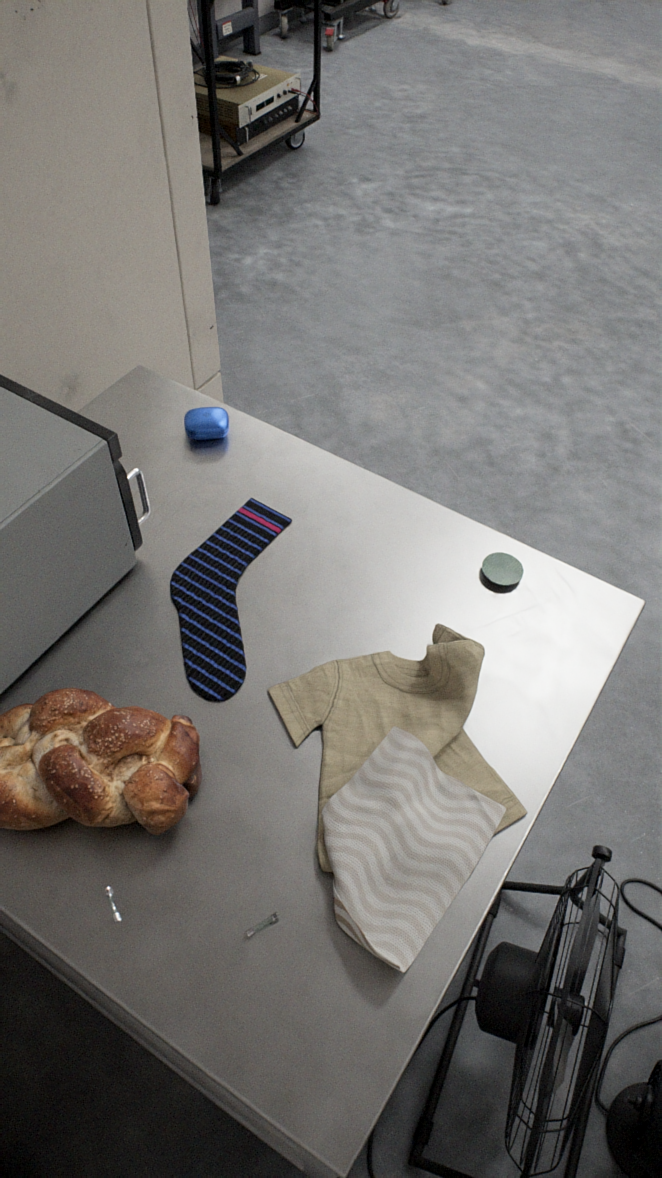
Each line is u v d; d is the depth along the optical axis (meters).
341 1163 0.596
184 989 0.668
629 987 1.616
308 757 0.804
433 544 0.982
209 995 0.666
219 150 3.316
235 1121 1.454
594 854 1.474
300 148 3.901
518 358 2.900
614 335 3.011
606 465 2.568
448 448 2.591
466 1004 1.572
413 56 4.735
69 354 1.274
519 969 1.301
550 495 2.476
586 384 2.821
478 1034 1.557
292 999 0.666
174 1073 1.499
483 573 0.945
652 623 2.187
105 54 1.068
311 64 4.601
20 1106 1.454
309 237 3.375
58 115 1.051
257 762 0.798
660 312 3.119
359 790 0.761
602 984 1.160
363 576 0.948
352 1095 0.624
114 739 0.732
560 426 2.677
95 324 1.293
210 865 0.734
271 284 3.145
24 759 0.744
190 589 0.922
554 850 1.791
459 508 2.429
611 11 5.446
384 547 0.976
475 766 0.798
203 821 0.759
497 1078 1.510
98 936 0.692
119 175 1.191
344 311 3.045
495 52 4.830
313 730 0.822
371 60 4.670
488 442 2.616
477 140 4.026
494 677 0.868
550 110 4.303
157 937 0.693
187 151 1.292
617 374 2.863
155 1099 1.471
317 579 0.943
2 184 1.028
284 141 3.865
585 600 0.936
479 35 5.013
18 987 1.581
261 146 3.541
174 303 1.439
